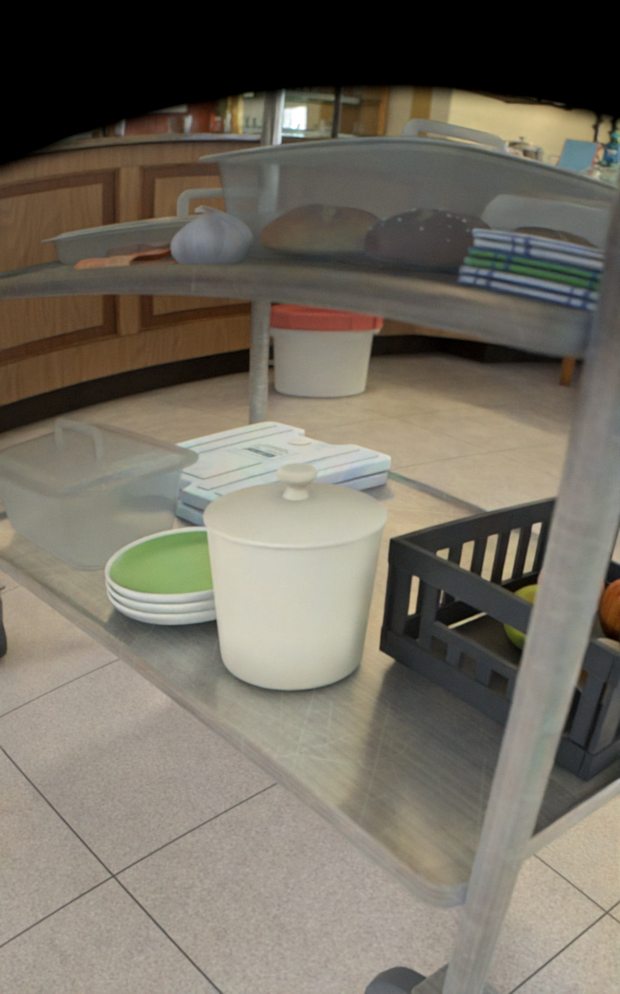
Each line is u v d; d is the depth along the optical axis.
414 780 0.526
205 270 0.277
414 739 0.551
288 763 0.527
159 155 1.118
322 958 0.706
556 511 0.266
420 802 0.515
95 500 0.796
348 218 0.369
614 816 0.840
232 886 0.744
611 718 0.490
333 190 1.490
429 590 0.524
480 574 0.610
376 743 0.545
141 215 1.272
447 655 0.552
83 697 0.900
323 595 0.503
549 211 1.541
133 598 0.589
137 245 0.494
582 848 0.807
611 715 0.487
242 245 0.320
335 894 0.747
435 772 0.533
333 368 1.691
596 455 0.235
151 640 0.609
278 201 1.446
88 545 0.718
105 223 1.236
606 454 0.234
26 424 1.651
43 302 1.338
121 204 1.204
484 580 0.487
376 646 0.618
